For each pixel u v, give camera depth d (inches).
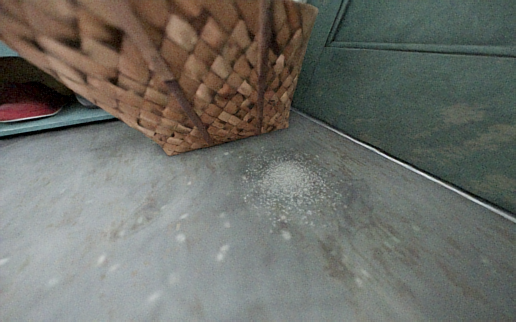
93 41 4.55
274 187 9.69
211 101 8.16
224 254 6.62
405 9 7.76
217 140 12.33
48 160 11.24
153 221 7.72
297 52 8.31
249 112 10.43
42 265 6.15
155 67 5.51
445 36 7.18
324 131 15.90
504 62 6.05
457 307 5.45
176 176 10.25
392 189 9.80
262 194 9.23
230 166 11.19
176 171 10.64
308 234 7.39
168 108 7.68
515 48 5.78
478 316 5.29
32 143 12.91
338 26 10.62
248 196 9.09
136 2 4.06
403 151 11.30
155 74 5.92
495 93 6.62
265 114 11.64
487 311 5.39
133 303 5.34
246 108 9.87
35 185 9.36
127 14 4.08
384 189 9.78
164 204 8.52
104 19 4.15
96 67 5.23
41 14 3.85
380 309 5.37
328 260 6.53
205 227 7.54
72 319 5.00
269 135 14.96
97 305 5.28
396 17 8.18
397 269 6.33
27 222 7.53
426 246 7.08
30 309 5.16
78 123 14.71
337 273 6.17
